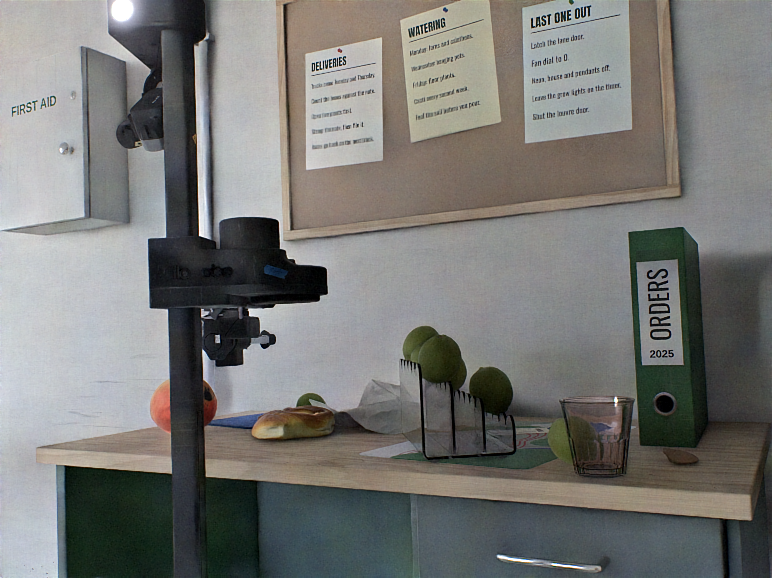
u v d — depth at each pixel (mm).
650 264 1106
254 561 1779
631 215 1429
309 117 1784
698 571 820
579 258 1476
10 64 2368
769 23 1322
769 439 1208
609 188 1439
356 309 1724
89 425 2152
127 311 2087
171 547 1552
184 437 1026
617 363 1436
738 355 1334
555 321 1496
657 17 1398
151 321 2041
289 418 1314
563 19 1489
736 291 1338
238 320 1277
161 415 1384
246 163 1892
